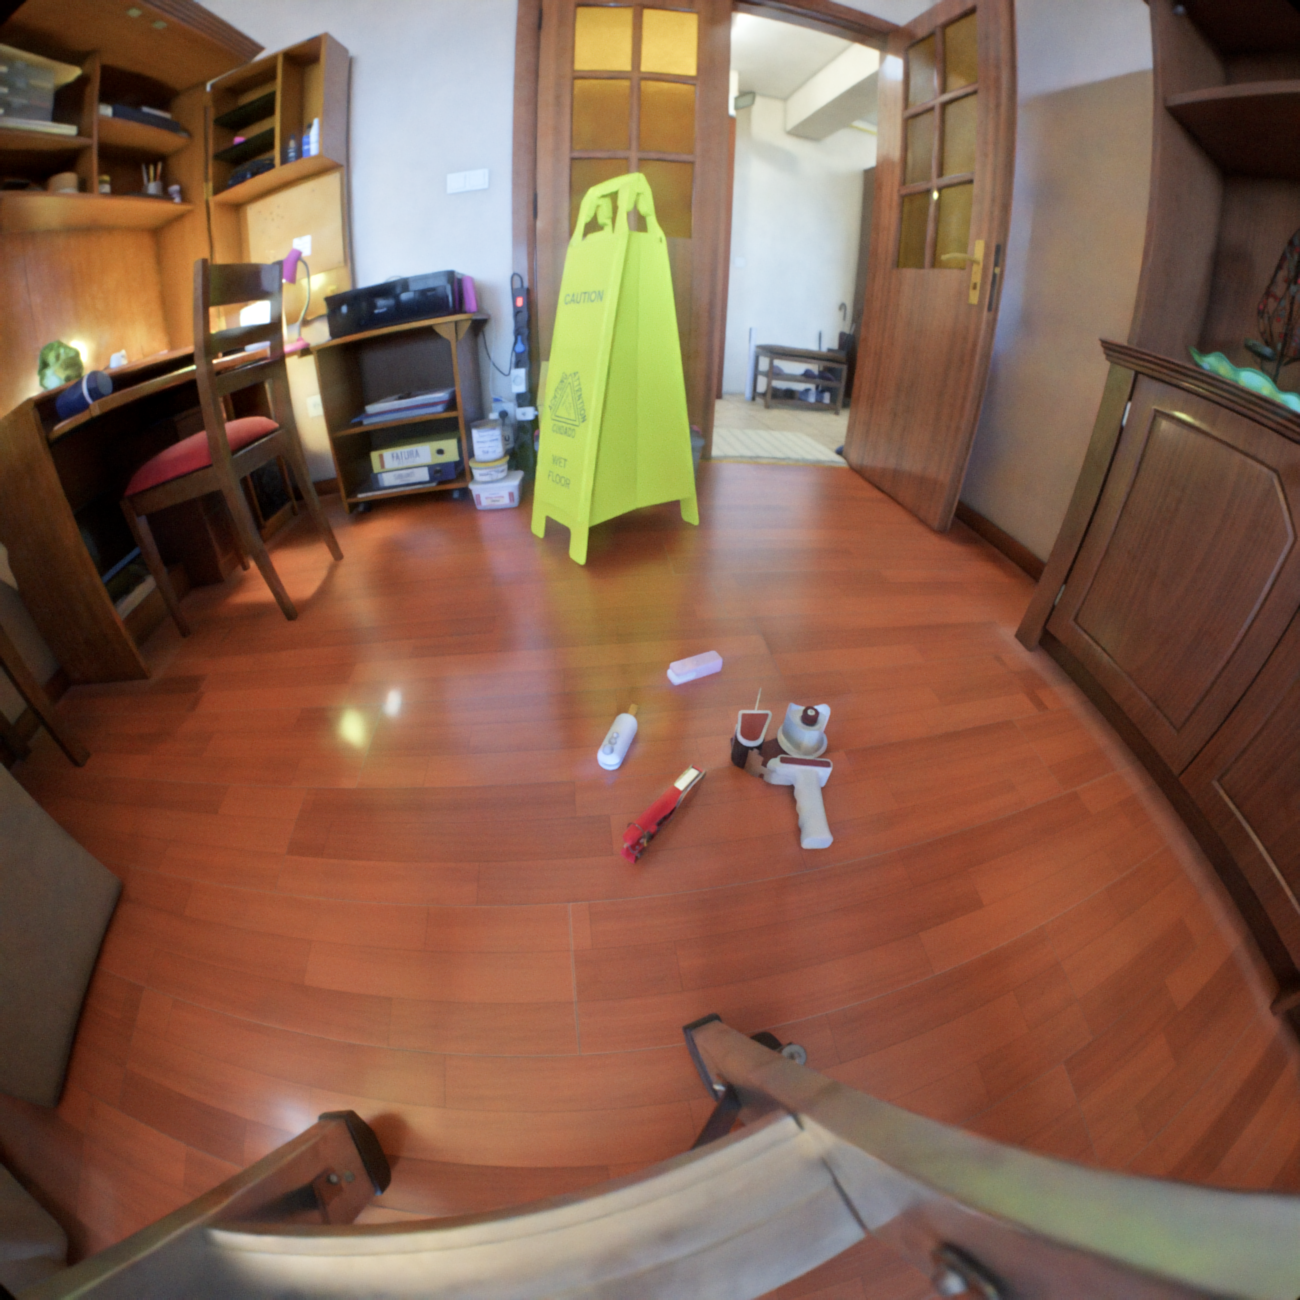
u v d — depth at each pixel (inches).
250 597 43.28
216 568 44.97
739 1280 3.98
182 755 25.72
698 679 34.80
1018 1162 2.69
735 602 42.82
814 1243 4.49
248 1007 14.35
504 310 57.22
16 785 9.97
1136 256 22.79
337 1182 7.29
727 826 25.47
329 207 38.70
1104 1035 13.01
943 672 35.94
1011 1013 15.56
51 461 17.29
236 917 17.88
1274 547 13.25
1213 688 18.89
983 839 23.83
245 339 26.91
